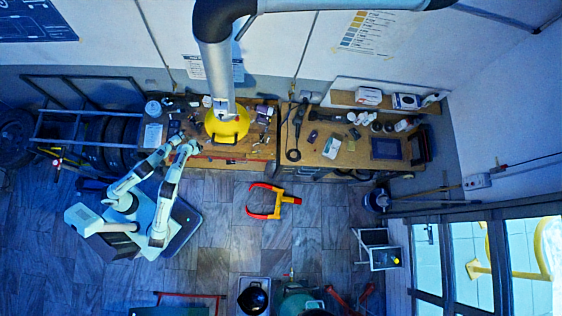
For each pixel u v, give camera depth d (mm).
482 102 1740
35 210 2546
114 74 1941
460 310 1679
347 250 2884
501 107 1572
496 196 1573
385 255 2438
